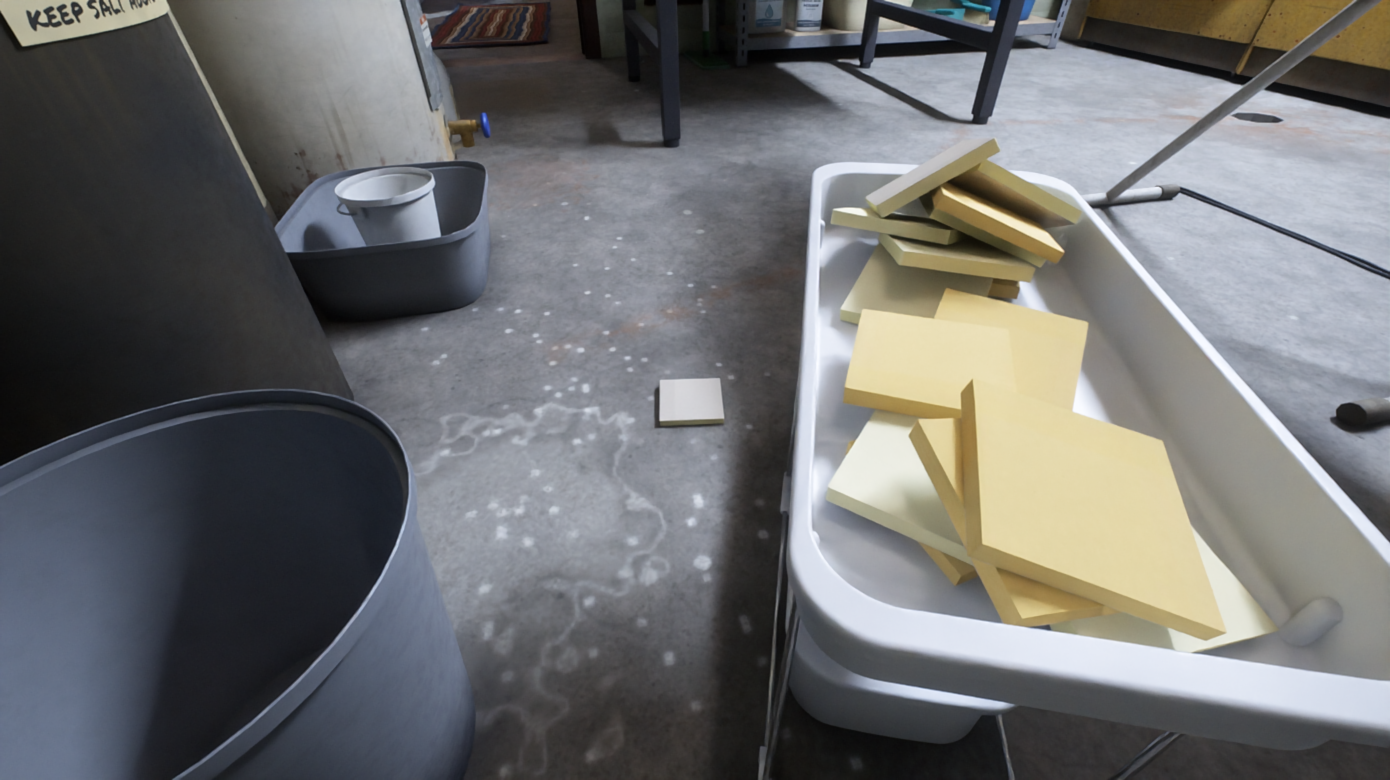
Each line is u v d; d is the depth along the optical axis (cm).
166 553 39.1
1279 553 21.7
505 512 61.0
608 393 75.7
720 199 125.0
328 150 105.2
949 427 22.5
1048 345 31.3
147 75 43.6
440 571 55.6
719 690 46.9
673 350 82.8
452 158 130.2
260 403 37.7
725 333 86.0
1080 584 18.1
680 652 49.4
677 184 132.0
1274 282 95.7
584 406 73.8
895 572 22.9
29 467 33.3
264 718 22.3
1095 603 18.4
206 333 48.8
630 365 80.3
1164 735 26.2
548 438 69.5
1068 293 39.0
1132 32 229.6
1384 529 58.3
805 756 43.2
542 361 81.2
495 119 175.2
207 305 48.6
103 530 36.2
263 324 54.4
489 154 150.1
